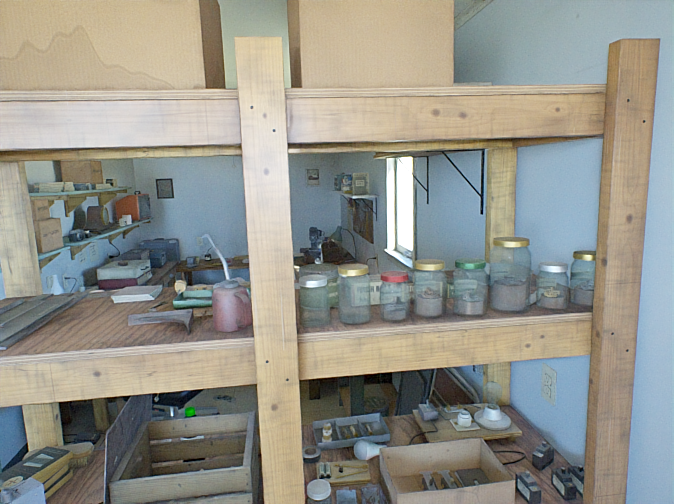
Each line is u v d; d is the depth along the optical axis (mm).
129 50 891
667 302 1002
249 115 879
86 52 884
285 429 988
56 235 3074
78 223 4028
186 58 903
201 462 1305
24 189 1380
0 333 1017
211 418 1288
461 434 1449
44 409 1475
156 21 887
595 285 1065
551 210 1403
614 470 1112
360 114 942
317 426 1568
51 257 3302
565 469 1218
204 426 1289
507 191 1560
